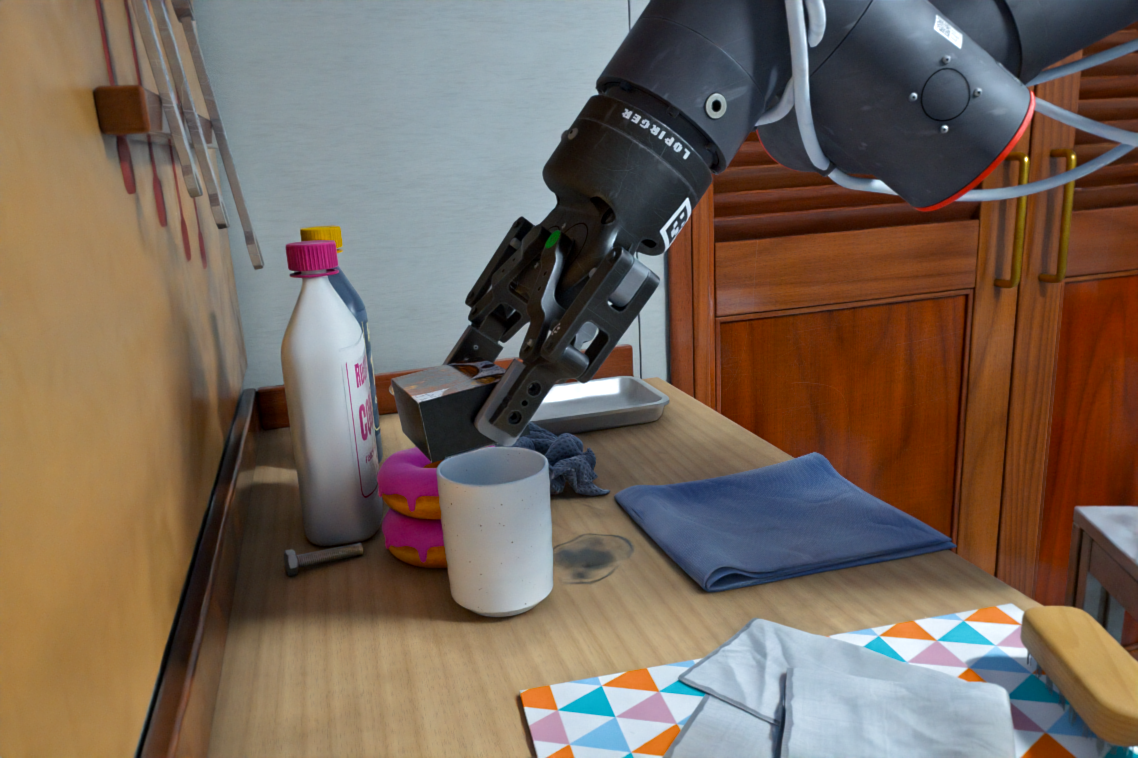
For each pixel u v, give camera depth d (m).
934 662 0.497
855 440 1.440
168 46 0.521
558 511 0.745
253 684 0.519
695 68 0.394
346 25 0.996
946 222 1.382
